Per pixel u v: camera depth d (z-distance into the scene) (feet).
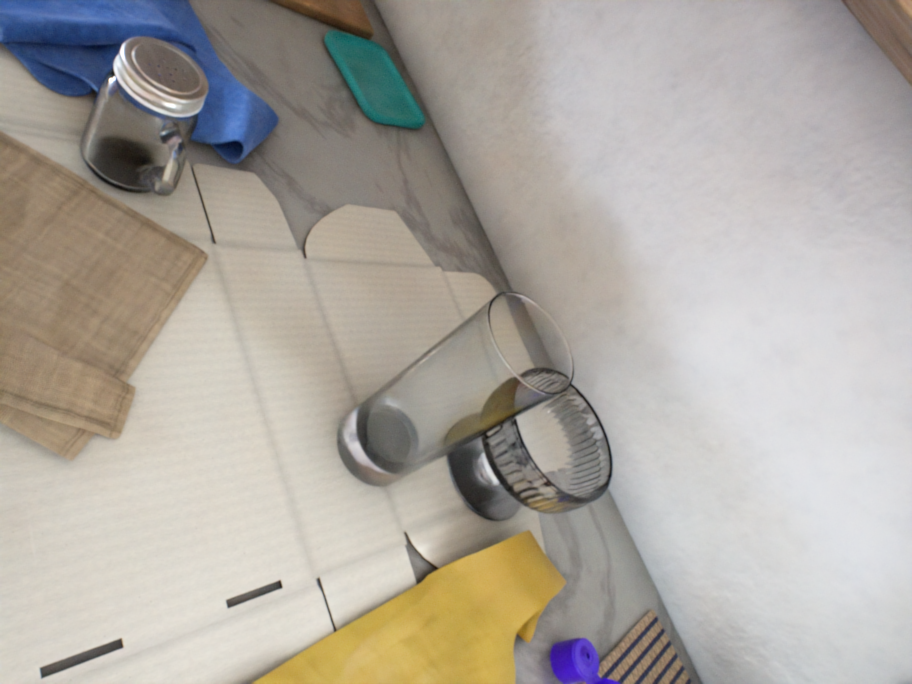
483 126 2.245
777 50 1.562
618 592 1.723
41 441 0.979
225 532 1.109
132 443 1.084
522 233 2.142
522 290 2.152
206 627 1.014
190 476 1.120
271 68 1.918
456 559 1.409
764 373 1.614
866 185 1.442
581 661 1.407
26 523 0.929
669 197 1.772
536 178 2.092
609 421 1.936
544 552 1.602
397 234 1.886
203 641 1.000
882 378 1.436
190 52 1.587
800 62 1.527
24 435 0.985
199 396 1.209
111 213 1.281
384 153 2.085
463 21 2.292
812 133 1.515
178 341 1.239
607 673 1.526
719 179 1.674
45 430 0.993
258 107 1.631
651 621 1.731
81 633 0.905
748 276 1.632
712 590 1.732
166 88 1.157
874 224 1.435
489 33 2.208
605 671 1.525
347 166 1.915
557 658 1.433
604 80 1.901
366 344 1.569
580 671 1.391
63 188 1.240
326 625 1.142
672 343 1.784
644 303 1.839
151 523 1.039
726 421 1.686
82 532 0.969
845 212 1.474
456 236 2.112
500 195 2.203
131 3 1.550
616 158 1.883
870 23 1.173
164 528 1.048
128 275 1.237
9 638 0.851
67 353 1.086
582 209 1.973
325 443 1.340
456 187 2.280
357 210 1.820
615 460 1.927
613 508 1.904
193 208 1.433
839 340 1.493
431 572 1.360
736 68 1.632
